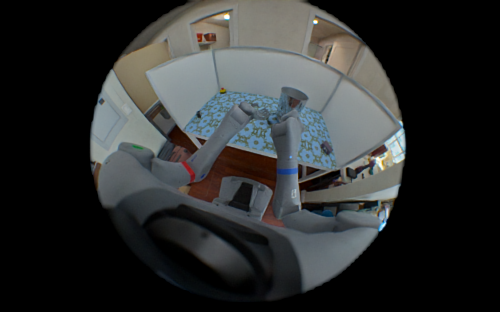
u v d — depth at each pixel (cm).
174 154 82.7
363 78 39.8
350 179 46.8
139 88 55.0
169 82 42.0
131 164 5.1
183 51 90.2
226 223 8.1
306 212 17.8
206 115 83.7
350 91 38.5
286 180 26.6
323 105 83.6
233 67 80.5
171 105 53.1
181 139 158.3
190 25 43.9
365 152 26.8
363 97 25.9
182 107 65.3
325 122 82.1
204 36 107.7
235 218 11.4
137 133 51.7
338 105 58.1
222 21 90.8
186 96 64.8
